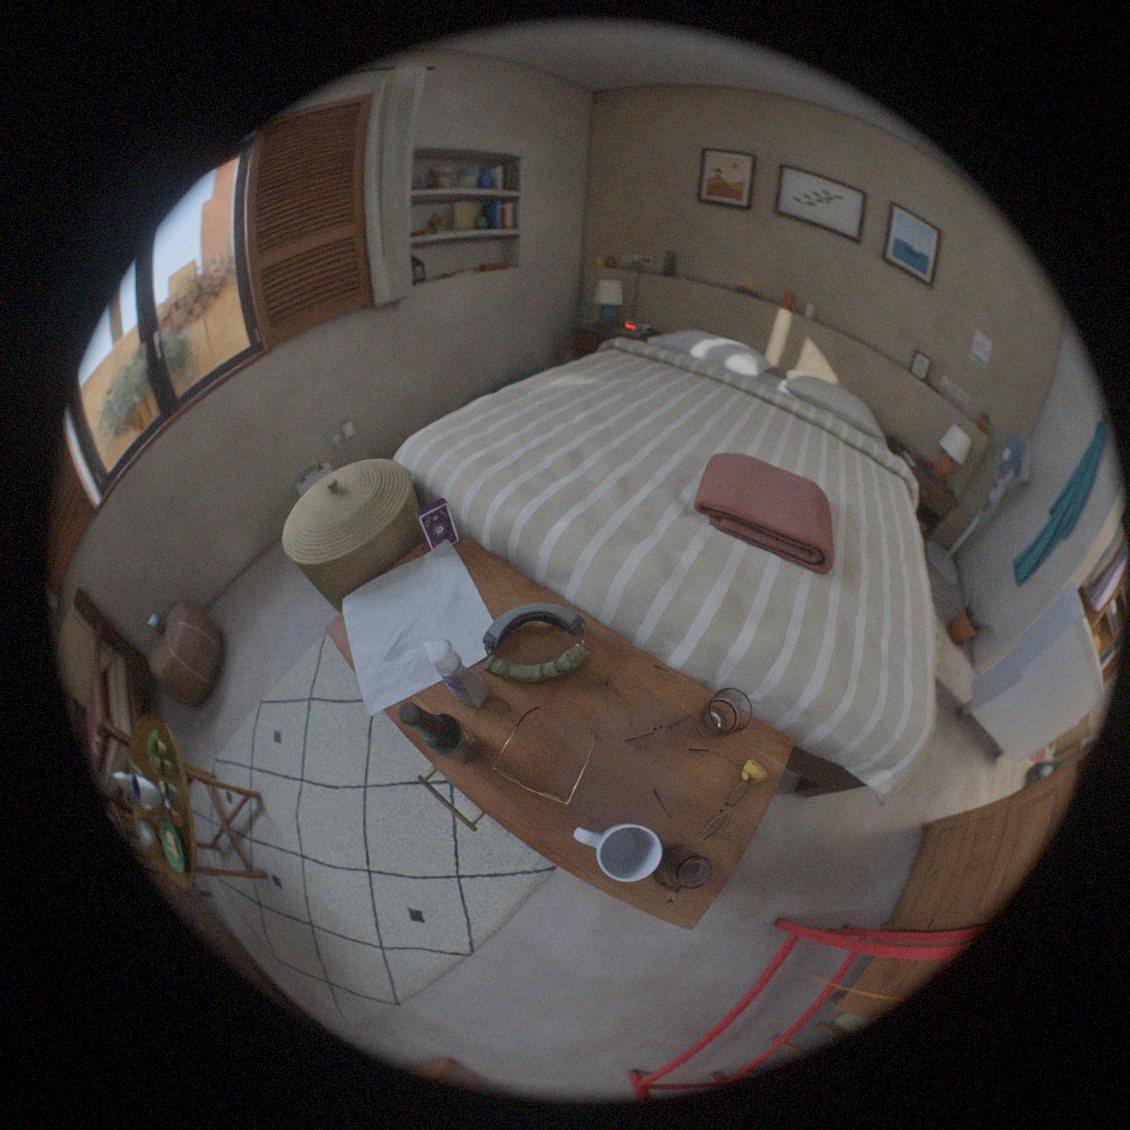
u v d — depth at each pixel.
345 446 1.466
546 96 0.568
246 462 0.979
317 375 1.110
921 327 0.953
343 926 0.362
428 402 1.797
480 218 1.247
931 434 1.252
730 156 0.841
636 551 0.657
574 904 0.577
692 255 1.592
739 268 1.492
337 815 0.629
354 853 0.562
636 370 1.354
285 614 1.050
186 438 0.619
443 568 0.710
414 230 1.095
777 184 0.870
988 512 1.165
